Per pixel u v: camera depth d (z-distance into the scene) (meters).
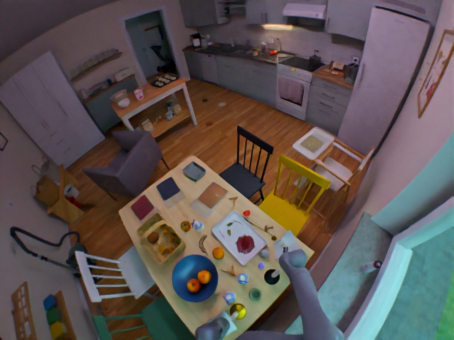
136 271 1.152
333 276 0.658
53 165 1.971
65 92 2.187
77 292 1.280
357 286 0.600
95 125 2.921
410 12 0.805
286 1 1.782
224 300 0.781
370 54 1.340
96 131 2.994
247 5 2.209
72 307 1.057
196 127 3.005
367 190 1.340
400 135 1.051
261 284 0.817
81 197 2.282
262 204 1.440
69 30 1.957
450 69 0.386
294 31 2.314
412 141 0.698
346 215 1.634
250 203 1.146
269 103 3.177
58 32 1.825
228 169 1.724
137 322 1.198
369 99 1.657
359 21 1.353
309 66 2.222
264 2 1.996
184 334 0.850
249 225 1.027
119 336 1.085
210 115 3.199
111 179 1.546
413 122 0.807
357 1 1.206
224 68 3.345
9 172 1.214
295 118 2.871
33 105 1.827
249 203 1.147
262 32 2.734
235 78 3.315
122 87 3.088
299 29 2.231
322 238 1.584
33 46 1.607
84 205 2.173
